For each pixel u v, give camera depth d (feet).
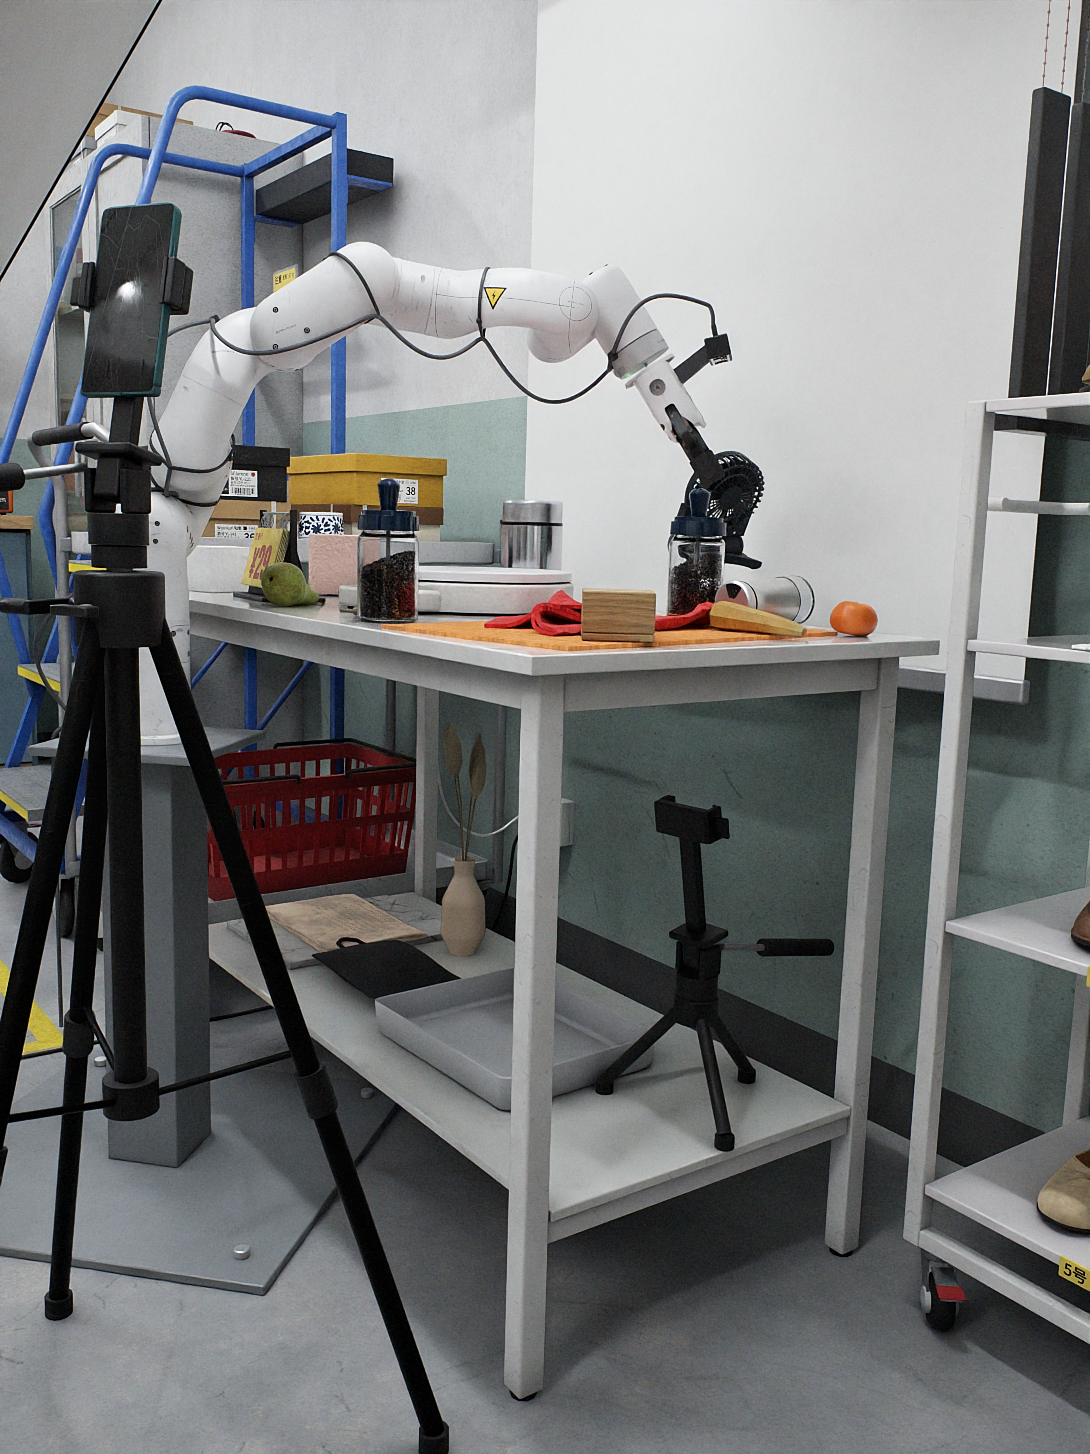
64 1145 4.227
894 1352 4.459
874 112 5.492
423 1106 4.817
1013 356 4.516
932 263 5.300
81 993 3.985
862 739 4.764
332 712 9.451
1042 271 4.484
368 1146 5.792
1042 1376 4.353
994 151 5.032
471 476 8.803
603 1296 4.738
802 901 6.516
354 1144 5.764
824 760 6.333
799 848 6.509
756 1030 6.844
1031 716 5.372
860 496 5.687
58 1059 6.675
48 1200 5.218
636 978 7.660
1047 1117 5.434
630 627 3.986
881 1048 6.154
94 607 3.270
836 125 5.665
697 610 4.617
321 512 7.590
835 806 6.293
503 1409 4.114
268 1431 3.984
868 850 4.776
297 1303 4.643
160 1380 4.206
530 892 3.885
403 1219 5.226
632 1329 4.546
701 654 4.003
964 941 5.722
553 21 7.279
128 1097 3.583
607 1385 4.244
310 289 4.905
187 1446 3.909
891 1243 5.151
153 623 3.406
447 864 8.743
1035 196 4.410
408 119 9.187
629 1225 5.229
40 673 5.277
